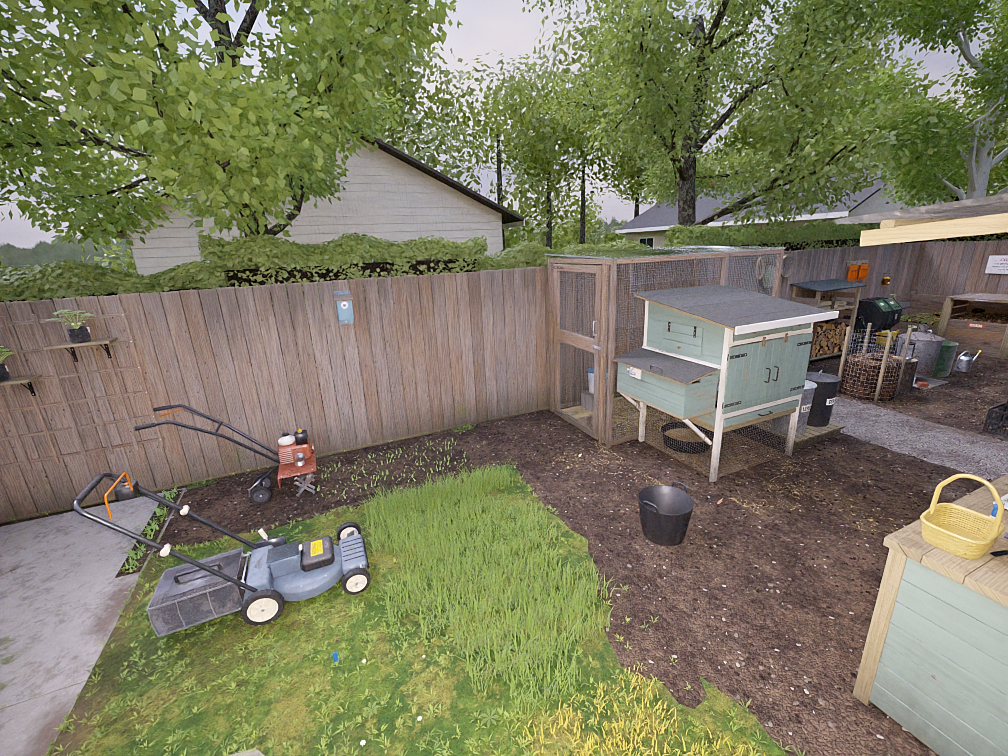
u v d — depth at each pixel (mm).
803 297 7256
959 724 1653
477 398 5206
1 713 2093
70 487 3783
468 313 4894
